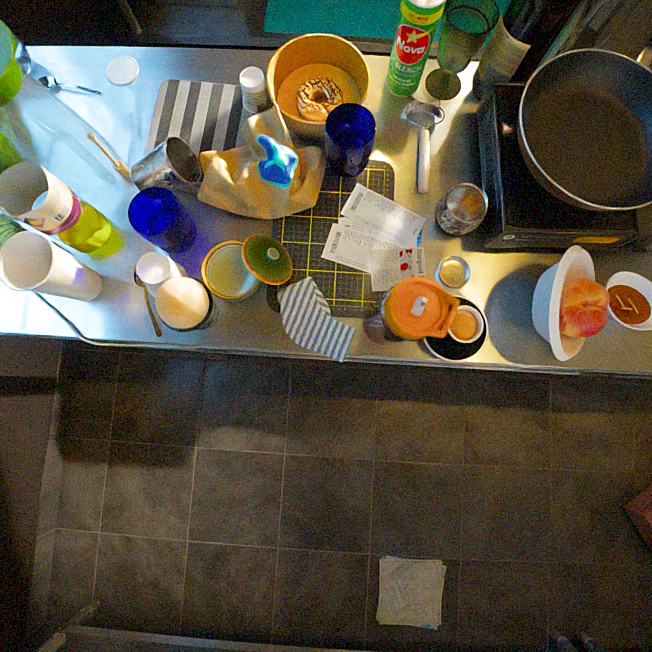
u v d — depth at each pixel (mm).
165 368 1428
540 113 560
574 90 565
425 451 1380
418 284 392
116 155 681
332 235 653
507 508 1350
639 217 564
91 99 697
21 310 644
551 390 1405
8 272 524
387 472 1371
